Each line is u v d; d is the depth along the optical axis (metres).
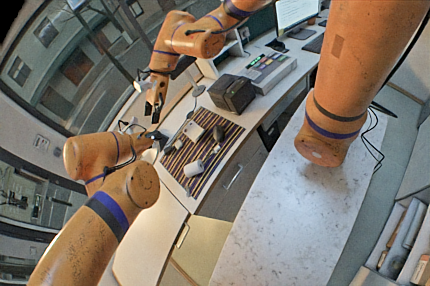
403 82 1.680
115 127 0.996
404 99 1.782
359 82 0.245
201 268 1.224
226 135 0.730
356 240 1.339
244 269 0.588
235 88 0.650
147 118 1.391
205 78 0.864
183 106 0.797
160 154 0.705
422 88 1.581
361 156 0.726
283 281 0.581
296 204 0.665
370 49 0.178
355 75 0.232
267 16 0.916
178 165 0.687
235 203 0.989
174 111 0.789
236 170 0.827
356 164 0.715
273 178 0.692
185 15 0.233
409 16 0.116
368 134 0.758
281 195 0.674
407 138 1.618
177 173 0.675
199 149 0.710
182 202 0.638
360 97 0.284
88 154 0.144
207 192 0.664
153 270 0.534
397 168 1.520
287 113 1.507
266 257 0.606
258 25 0.926
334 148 0.447
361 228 1.366
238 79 0.669
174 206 0.631
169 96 1.542
